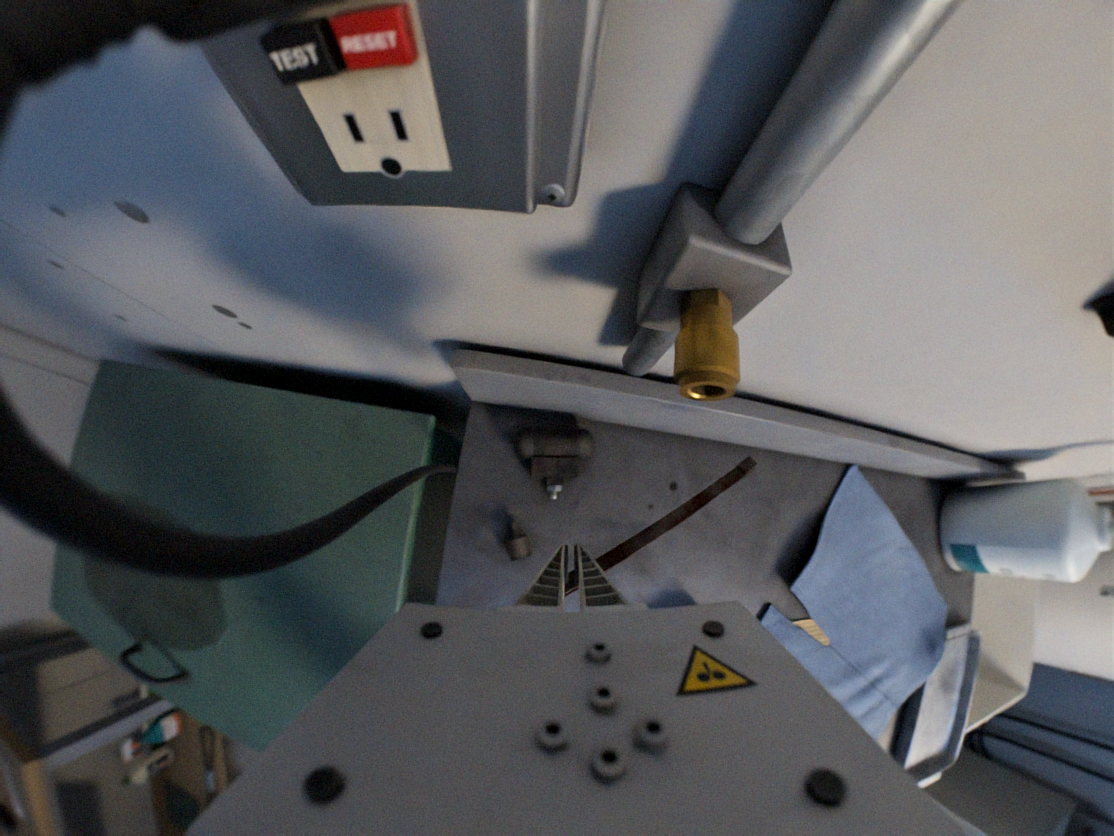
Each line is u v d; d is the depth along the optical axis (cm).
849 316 14.3
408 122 5.5
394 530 31.5
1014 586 45.3
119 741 50.5
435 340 26.9
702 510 34.0
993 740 60.0
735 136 7.7
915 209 7.4
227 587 27.7
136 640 23.5
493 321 22.6
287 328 27.1
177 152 7.7
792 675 5.2
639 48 5.8
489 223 13.4
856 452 30.9
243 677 25.3
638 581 31.9
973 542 29.5
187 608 26.1
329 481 32.0
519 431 31.8
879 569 33.5
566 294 18.3
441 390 42.4
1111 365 7.3
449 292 19.4
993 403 17.0
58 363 47.5
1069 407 12.8
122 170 7.5
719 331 10.2
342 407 33.9
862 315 13.9
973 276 8.6
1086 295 5.7
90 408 29.6
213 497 29.9
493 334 24.6
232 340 31.7
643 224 12.3
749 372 23.7
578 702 5.3
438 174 7.1
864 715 28.3
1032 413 16.0
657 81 6.6
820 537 32.6
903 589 33.0
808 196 8.8
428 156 6.4
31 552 38.5
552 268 16.1
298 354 34.7
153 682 20.0
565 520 32.8
